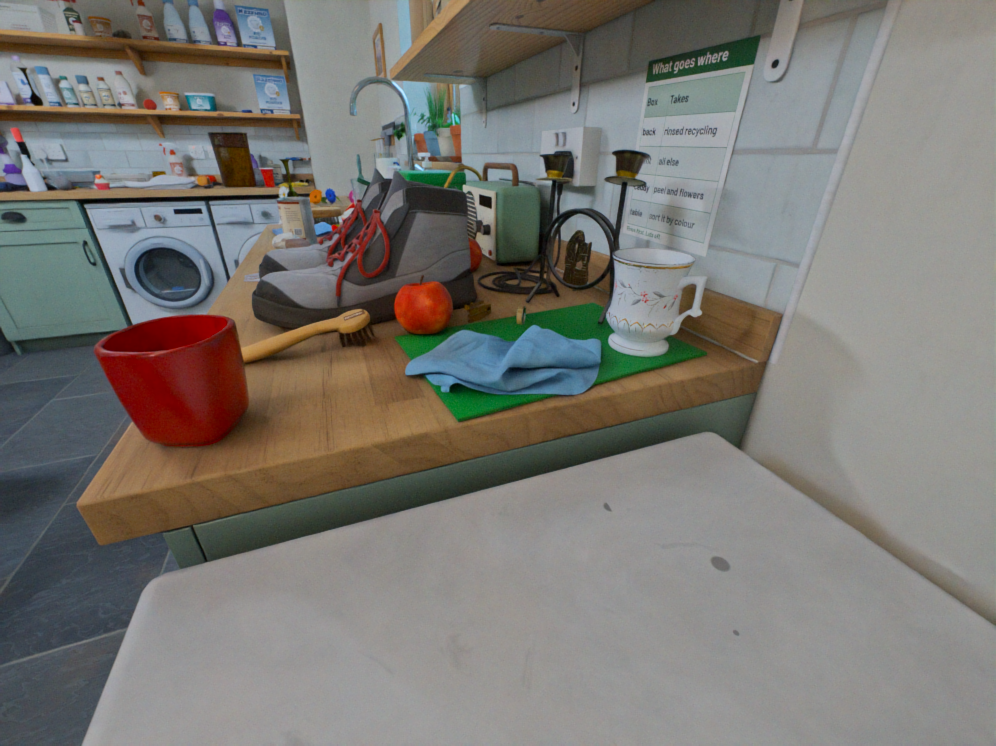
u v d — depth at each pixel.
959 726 0.208
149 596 0.269
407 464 0.350
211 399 0.307
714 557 0.295
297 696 0.219
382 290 0.557
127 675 0.227
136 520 0.289
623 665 0.232
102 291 2.575
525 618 0.256
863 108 0.351
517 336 0.515
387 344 0.502
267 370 0.440
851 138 0.362
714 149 0.487
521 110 0.914
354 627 0.251
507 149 1.011
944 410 0.334
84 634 1.082
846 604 0.265
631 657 0.236
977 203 0.299
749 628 0.251
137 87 2.699
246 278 0.767
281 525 0.332
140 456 0.314
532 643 0.243
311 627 0.251
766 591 0.272
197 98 2.685
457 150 1.422
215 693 0.220
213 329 0.345
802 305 0.423
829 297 0.399
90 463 1.681
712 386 0.449
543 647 0.241
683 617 0.257
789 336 0.441
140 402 0.293
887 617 0.257
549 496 0.348
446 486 0.376
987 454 0.315
